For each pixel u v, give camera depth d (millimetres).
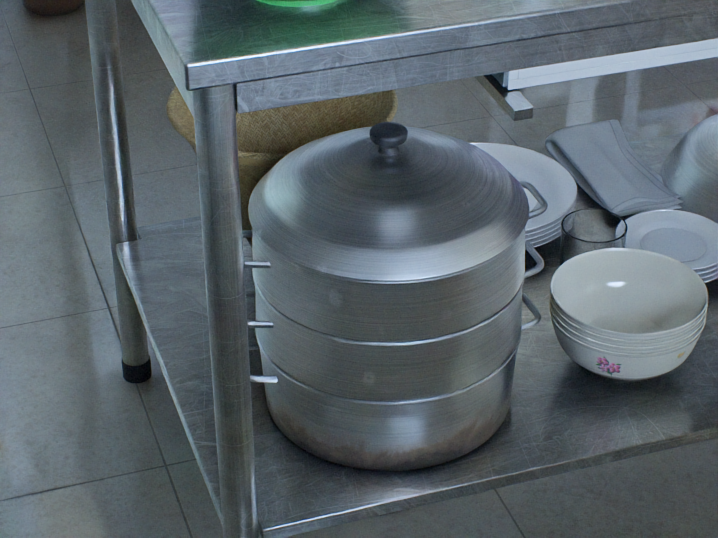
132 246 2223
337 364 1739
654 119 3044
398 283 1670
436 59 1519
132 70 3237
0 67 3252
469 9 1508
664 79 3186
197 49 1439
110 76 2103
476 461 1832
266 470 1821
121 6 3503
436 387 1751
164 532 2091
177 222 2276
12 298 2550
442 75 1530
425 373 1737
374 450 1795
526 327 1902
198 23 1486
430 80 1528
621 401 1923
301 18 1494
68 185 2850
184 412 1911
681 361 1915
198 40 1455
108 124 2139
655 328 1984
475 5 1516
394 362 1725
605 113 3066
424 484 1799
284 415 1844
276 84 1478
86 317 2504
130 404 2319
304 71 1456
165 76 3213
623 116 3055
